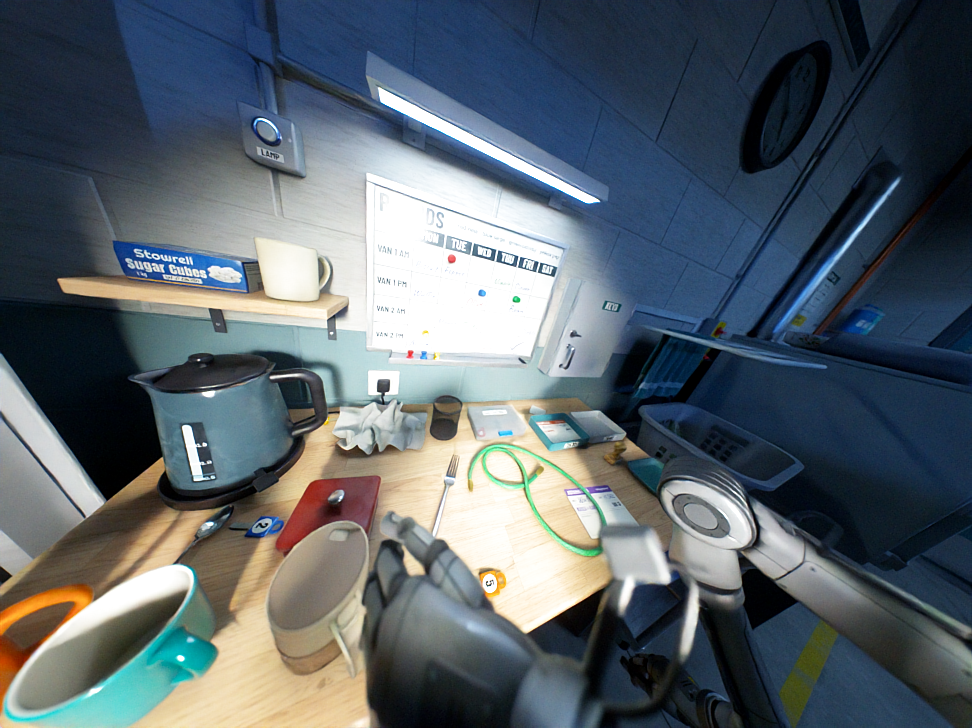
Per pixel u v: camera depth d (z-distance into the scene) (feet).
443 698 0.319
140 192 1.079
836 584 0.677
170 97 0.997
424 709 0.321
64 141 0.954
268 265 1.055
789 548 0.746
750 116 2.133
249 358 1.168
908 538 2.226
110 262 1.141
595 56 1.491
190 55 0.970
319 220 1.357
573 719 0.260
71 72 0.895
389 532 0.557
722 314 3.393
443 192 1.520
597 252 2.193
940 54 2.720
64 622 0.649
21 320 1.121
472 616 0.382
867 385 2.466
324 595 0.625
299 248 1.086
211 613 0.726
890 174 3.101
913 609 0.614
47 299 1.121
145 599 0.673
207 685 0.658
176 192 1.123
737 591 0.881
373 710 0.368
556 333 2.306
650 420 2.517
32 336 1.156
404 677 0.348
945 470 2.091
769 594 2.987
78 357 1.247
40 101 0.898
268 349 1.557
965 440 2.025
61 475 1.012
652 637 2.285
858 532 2.460
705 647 2.865
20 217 0.995
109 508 0.983
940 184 4.167
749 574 3.163
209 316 1.375
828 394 2.686
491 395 2.543
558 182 1.466
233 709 0.633
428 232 1.553
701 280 2.995
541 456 1.862
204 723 0.608
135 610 0.664
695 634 2.965
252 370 1.084
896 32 2.323
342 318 1.638
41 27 0.838
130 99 0.965
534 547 1.195
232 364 1.079
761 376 3.193
